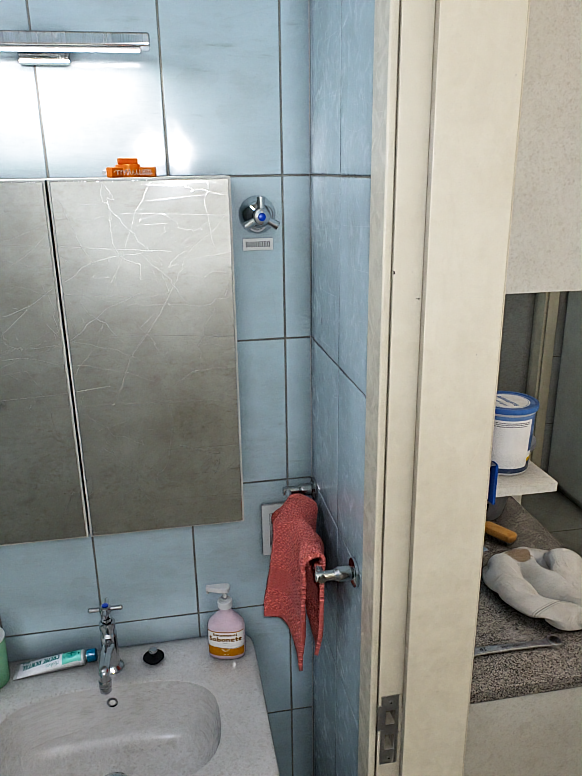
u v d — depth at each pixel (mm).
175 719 1374
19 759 1289
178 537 1402
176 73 1132
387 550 932
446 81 740
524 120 961
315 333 1277
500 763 1355
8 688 1343
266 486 1402
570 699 1334
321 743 1532
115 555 1388
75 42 1013
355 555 1093
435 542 928
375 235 829
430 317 823
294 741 1629
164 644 1461
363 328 954
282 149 1202
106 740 1358
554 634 1427
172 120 1153
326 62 1052
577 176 1001
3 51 1077
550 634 1427
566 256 1038
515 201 996
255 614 1496
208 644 1459
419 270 814
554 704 1331
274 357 1318
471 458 896
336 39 985
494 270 819
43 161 1137
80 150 1142
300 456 1395
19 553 1349
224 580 1454
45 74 1097
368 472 937
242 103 1165
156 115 1146
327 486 1268
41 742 1325
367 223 899
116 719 1364
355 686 1158
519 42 741
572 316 3596
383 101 765
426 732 1034
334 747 1381
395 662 996
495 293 829
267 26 1134
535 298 3728
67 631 1423
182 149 1170
